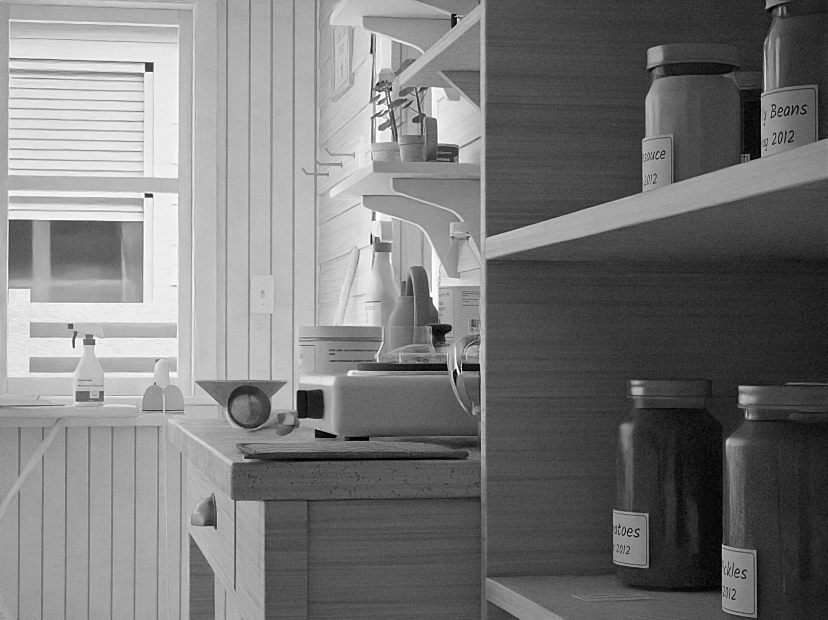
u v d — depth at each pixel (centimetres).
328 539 162.5
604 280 160.7
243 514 180.3
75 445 510.6
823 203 100.0
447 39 245.0
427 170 289.7
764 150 115.3
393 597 163.5
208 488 226.4
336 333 254.8
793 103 112.9
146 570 513.3
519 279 159.2
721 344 162.5
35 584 507.5
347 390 182.4
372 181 302.8
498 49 159.4
